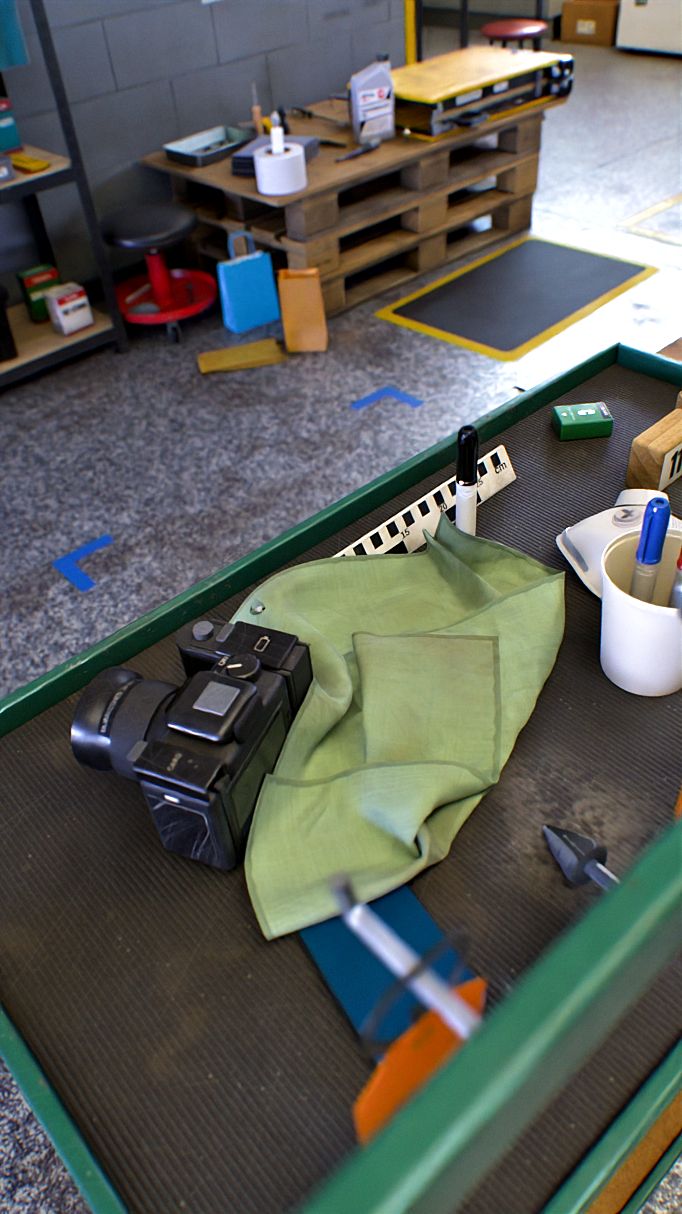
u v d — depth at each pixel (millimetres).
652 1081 422
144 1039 477
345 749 605
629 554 623
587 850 513
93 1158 418
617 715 616
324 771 598
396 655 640
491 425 879
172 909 533
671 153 4148
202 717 504
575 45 6003
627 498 714
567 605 701
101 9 2876
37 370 2838
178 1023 482
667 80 5143
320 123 3318
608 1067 448
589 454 854
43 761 625
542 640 652
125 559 2173
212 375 2846
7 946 523
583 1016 189
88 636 1978
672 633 573
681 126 4453
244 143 3082
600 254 3314
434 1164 167
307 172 2883
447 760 563
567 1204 388
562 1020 185
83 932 526
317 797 578
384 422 2552
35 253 3114
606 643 622
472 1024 211
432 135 3019
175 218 2843
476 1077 177
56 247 3155
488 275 3247
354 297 3154
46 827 583
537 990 189
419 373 2751
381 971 486
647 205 3669
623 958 194
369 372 2780
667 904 202
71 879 553
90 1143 441
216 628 587
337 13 3456
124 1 2911
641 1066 447
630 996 219
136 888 545
